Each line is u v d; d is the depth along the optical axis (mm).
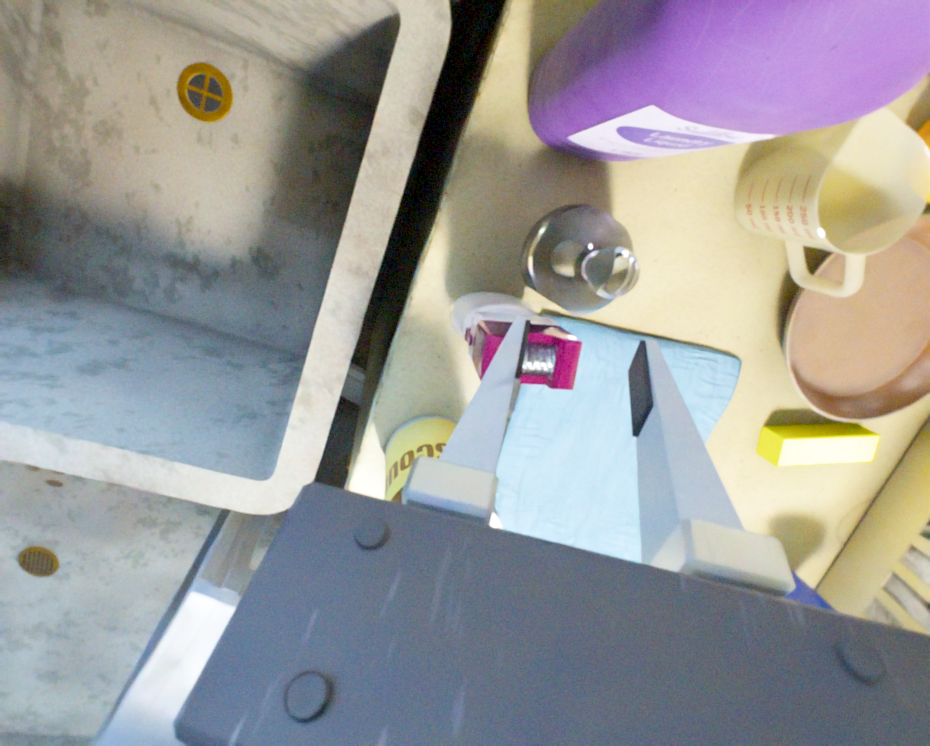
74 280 672
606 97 230
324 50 498
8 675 1512
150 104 617
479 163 355
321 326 403
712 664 76
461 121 528
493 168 357
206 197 656
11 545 1377
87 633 1493
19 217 641
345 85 605
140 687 455
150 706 463
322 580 83
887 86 163
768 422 449
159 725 472
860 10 136
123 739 473
